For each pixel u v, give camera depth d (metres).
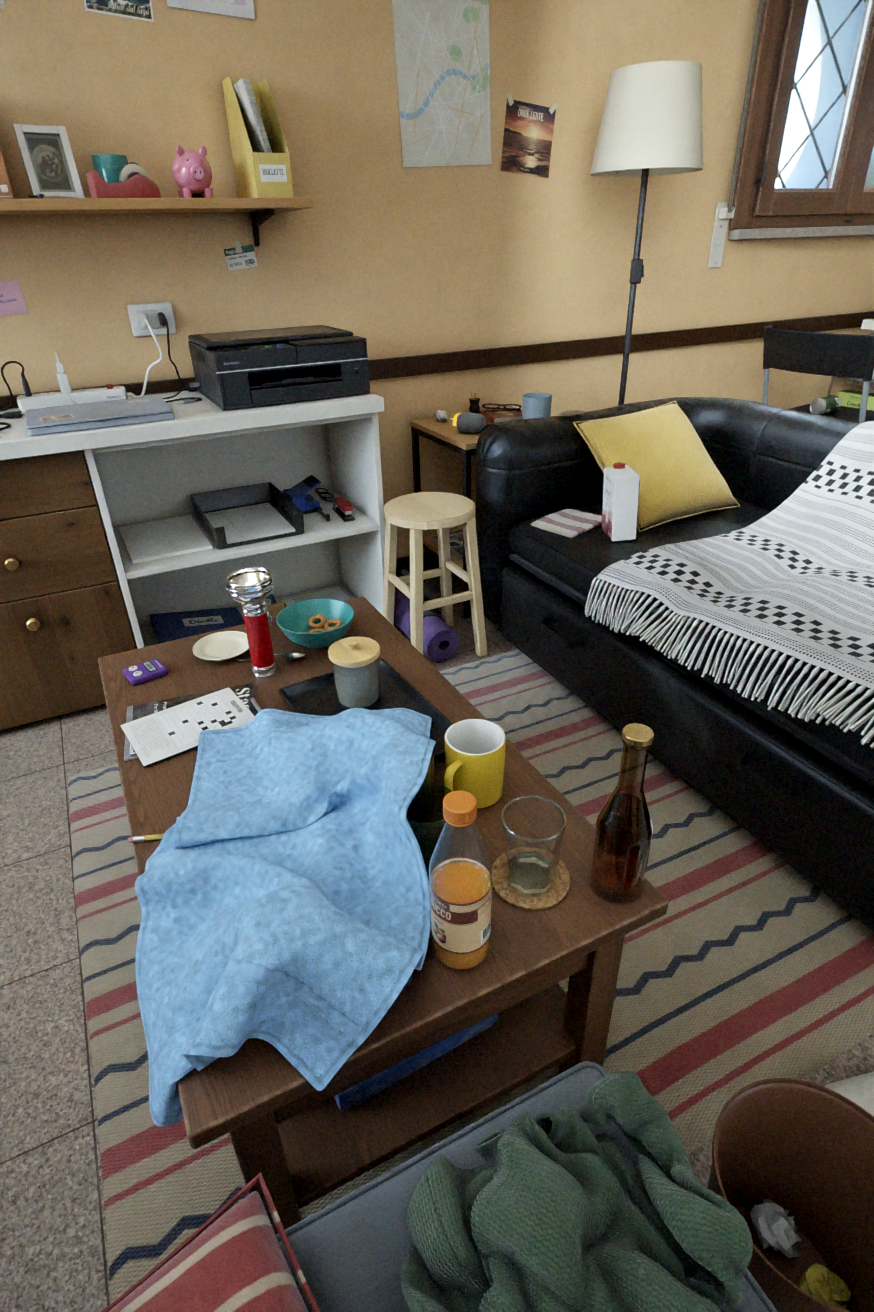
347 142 1.985
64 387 1.830
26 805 1.630
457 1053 0.970
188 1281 0.488
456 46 2.000
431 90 2.020
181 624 2.217
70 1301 0.856
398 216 2.130
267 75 1.837
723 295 2.795
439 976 0.746
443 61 2.002
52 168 1.653
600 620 1.639
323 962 0.641
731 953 1.240
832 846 1.238
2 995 1.213
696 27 2.281
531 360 2.525
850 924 1.285
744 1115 0.819
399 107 2.003
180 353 2.030
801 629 1.345
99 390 1.889
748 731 1.352
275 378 1.862
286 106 1.884
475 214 2.229
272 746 1.044
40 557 1.712
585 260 2.465
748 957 1.232
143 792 1.013
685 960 1.231
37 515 1.670
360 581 2.375
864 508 1.694
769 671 1.295
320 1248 0.573
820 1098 0.801
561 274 2.448
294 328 2.034
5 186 1.576
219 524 2.103
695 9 2.254
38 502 1.657
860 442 1.751
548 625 1.888
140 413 1.673
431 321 2.316
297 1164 0.858
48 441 1.588
